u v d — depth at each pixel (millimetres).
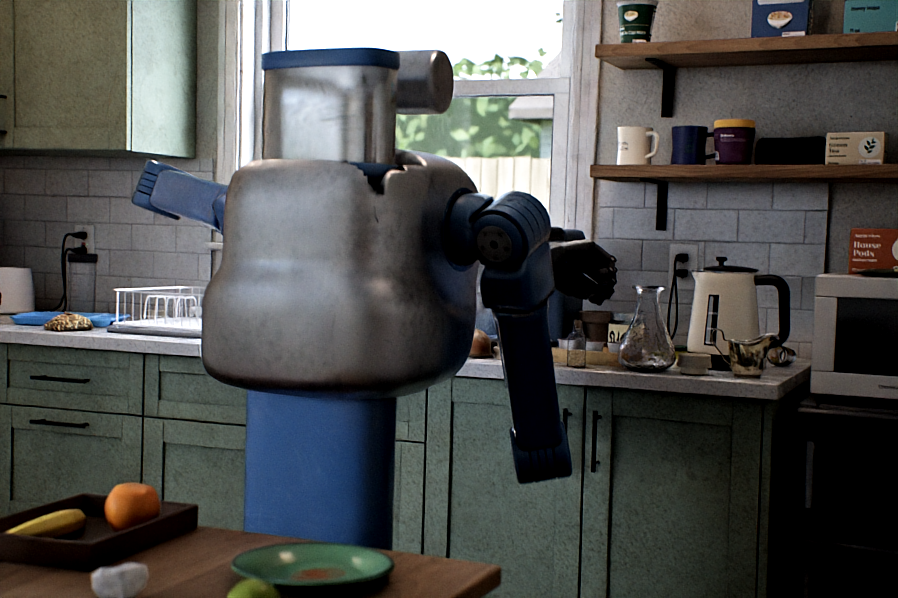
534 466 2482
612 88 3380
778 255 3229
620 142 3197
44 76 3673
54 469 3364
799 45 2959
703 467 2718
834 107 3175
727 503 2703
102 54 3596
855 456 2657
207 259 3864
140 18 3601
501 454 2889
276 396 2258
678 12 3308
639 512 2775
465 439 2921
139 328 3507
